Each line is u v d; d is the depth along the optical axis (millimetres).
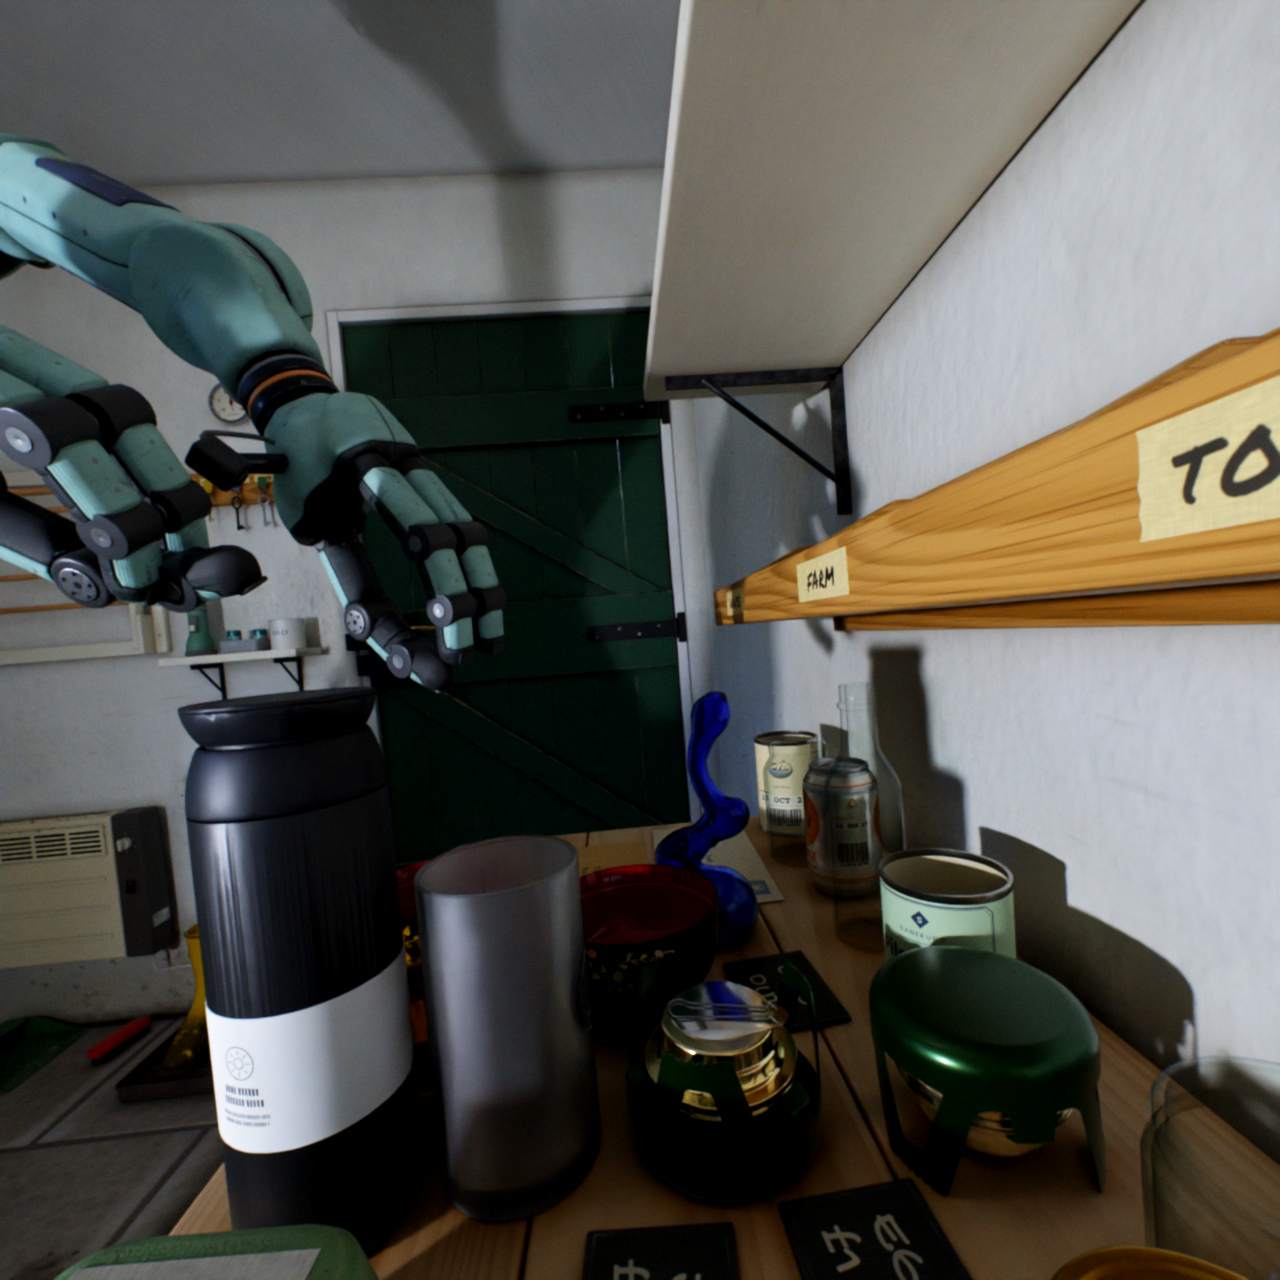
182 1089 1450
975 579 196
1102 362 330
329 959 237
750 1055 272
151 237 369
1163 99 284
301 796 232
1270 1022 269
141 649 1690
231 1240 182
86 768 1757
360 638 417
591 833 760
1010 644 427
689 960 351
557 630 1823
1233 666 273
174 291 384
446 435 1784
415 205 1756
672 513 1831
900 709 606
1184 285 281
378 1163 248
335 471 371
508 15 1323
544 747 1855
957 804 514
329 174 1719
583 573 1824
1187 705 296
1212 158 264
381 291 1758
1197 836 297
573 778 1844
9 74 1365
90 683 1750
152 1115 1403
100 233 401
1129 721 331
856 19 285
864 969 422
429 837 1845
